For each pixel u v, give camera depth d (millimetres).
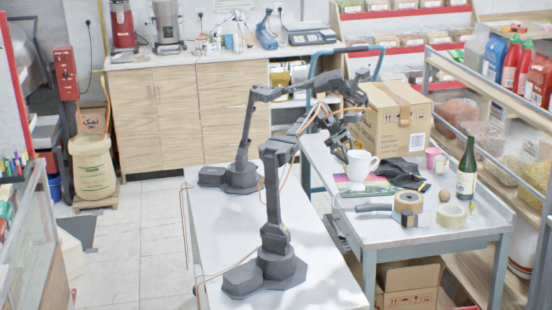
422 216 2070
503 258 2143
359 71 2346
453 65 2644
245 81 4052
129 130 4043
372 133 2603
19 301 2236
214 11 4380
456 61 2667
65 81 3845
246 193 2478
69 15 4214
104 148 3781
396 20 4439
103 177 3832
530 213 2113
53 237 2592
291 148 1811
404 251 2068
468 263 2786
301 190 2504
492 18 4781
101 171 3816
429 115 2578
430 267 2250
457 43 4385
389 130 2564
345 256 2524
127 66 3848
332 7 4420
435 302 2333
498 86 2201
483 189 2251
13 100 2362
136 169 4164
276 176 1811
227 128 4164
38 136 3956
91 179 3802
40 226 2597
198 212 2362
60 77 3830
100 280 3186
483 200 2251
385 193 2321
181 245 3475
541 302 2089
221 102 4081
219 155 4235
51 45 4263
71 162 4163
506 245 2122
